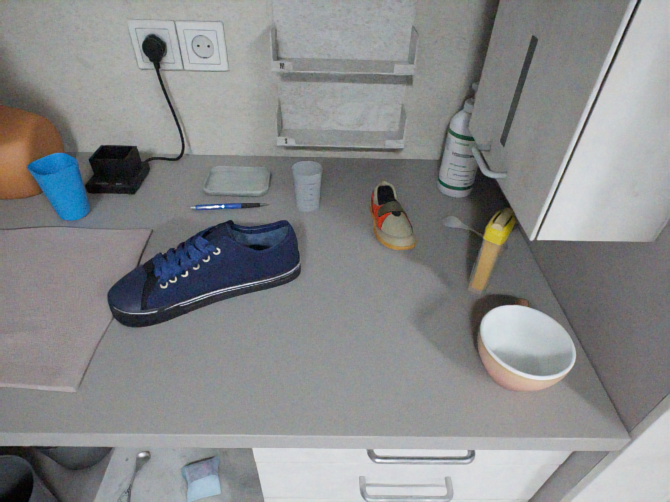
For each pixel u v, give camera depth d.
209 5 0.745
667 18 0.308
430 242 0.723
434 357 0.548
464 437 0.470
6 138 0.740
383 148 0.926
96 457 1.284
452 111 0.872
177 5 0.745
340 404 0.495
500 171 0.523
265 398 0.499
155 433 0.464
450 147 0.773
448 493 0.618
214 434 0.465
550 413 0.494
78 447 1.197
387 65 0.778
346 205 0.799
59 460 1.220
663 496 0.579
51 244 0.687
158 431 0.466
